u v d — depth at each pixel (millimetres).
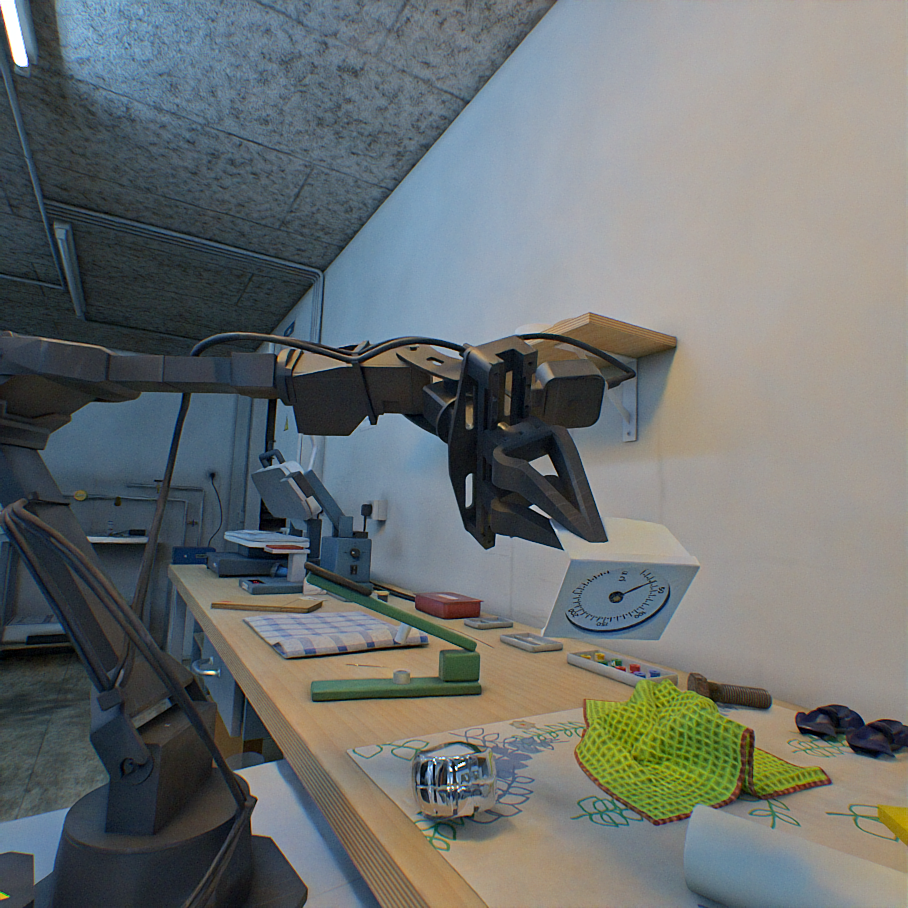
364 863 405
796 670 742
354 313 2416
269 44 1498
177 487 4543
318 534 2014
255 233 2523
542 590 1196
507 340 340
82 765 2388
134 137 1899
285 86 1644
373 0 1358
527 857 371
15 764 2372
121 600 366
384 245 2179
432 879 346
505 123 1491
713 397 884
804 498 752
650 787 472
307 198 2225
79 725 2816
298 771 556
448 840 387
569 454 330
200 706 460
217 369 437
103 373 433
